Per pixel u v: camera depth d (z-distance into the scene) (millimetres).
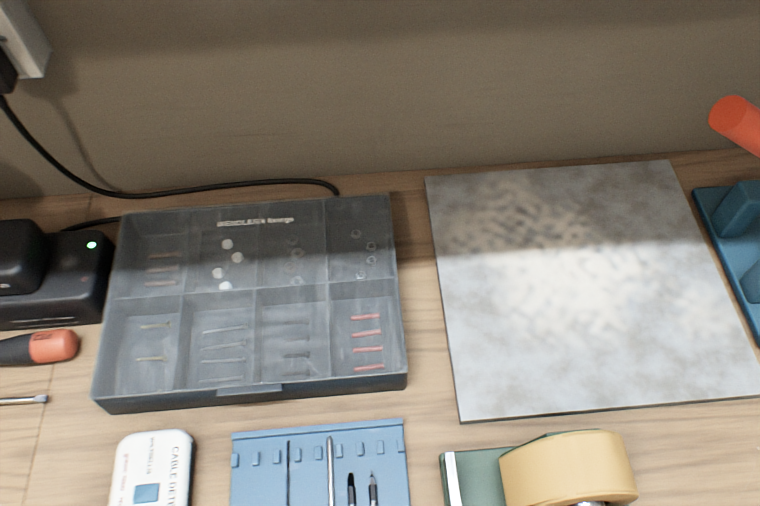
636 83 672
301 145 707
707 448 576
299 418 592
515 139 732
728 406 598
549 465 474
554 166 764
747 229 693
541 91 670
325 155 725
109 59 584
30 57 529
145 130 665
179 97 631
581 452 470
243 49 588
